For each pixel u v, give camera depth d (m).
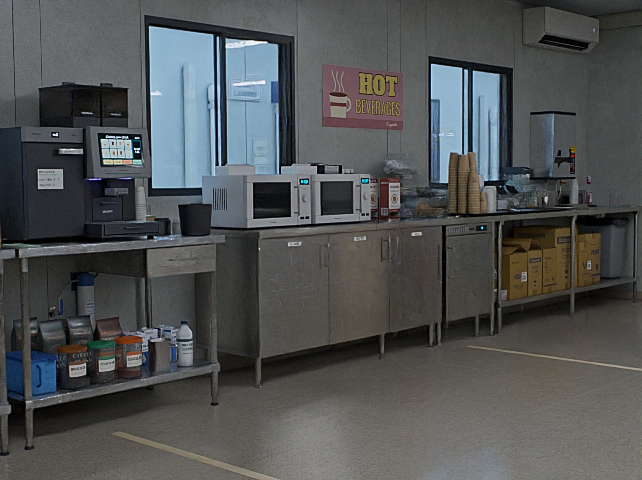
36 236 4.360
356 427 4.552
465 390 5.315
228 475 3.837
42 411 4.916
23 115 4.844
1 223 4.493
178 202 5.597
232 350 5.495
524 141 8.392
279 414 4.813
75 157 4.494
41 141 4.361
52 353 4.565
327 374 5.774
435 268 6.531
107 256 4.833
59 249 4.258
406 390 5.327
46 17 4.919
